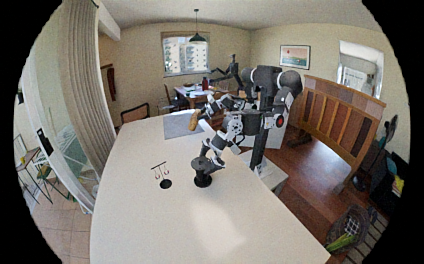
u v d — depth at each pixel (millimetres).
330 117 1210
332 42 1296
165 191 482
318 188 1167
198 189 498
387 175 436
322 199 1017
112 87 2266
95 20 628
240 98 743
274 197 436
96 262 146
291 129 2546
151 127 1014
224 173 575
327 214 831
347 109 929
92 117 825
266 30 2592
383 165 616
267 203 417
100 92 1039
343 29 942
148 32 2135
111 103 2469
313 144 1998
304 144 2023
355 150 852
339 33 1064
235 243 296
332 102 1137
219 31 2790
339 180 1167
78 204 883
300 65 2173
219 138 443
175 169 600
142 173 565
